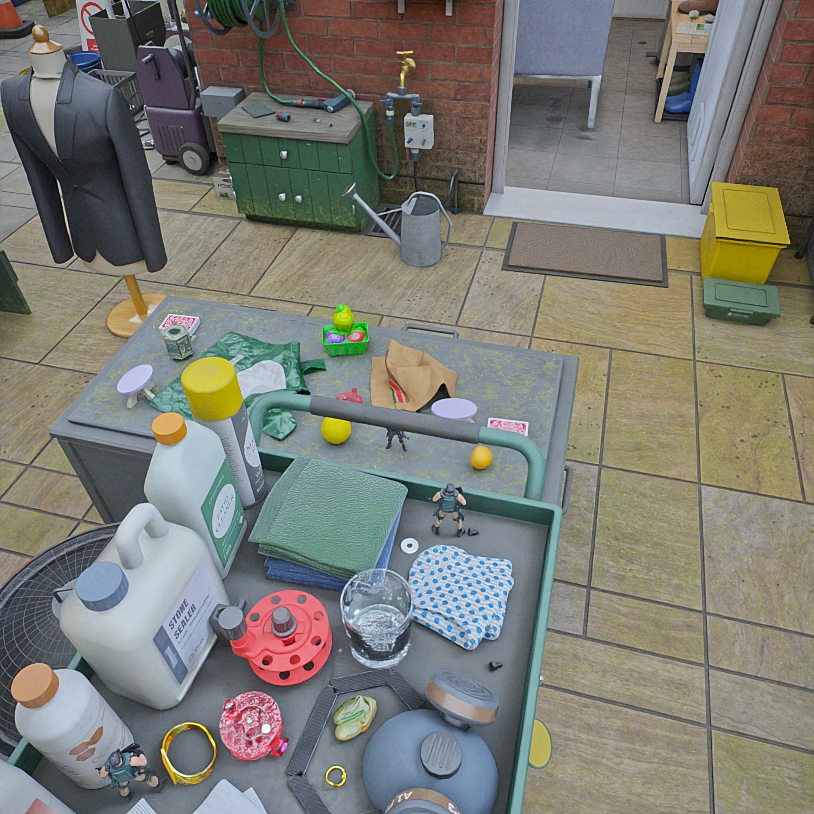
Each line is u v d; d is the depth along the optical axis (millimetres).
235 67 3158
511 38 2955
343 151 2898
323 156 2939
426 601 851
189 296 2893
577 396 2396
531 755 1137
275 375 1635
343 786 718
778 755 1546
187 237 3240
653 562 1911
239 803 694
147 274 3023
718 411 2324
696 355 2535
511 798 675
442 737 679
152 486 766
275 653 766
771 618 1783
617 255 2999
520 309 2766
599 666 1704
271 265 3047
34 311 2846
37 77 2124
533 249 3052
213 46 3113
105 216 2360
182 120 3546
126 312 2786
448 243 3147
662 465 2162
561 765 1543
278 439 1511
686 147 3786
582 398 2388
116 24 4139
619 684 1670
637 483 2113
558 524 903
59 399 2456
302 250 3129
